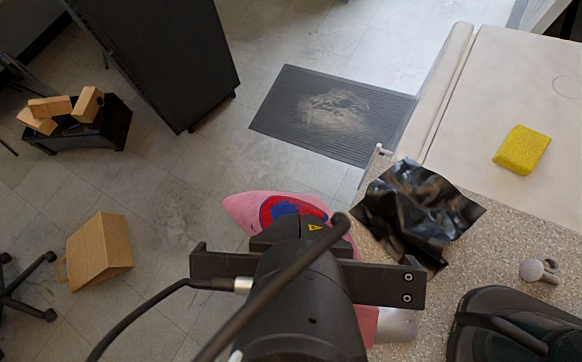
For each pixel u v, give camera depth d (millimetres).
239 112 1849
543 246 491
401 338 459
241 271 194
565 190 582
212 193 1640
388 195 527
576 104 652
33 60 2501
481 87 712
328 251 179
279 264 156
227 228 1536
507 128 657
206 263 198
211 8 1307
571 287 461
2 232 1793
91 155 1925
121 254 1511
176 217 1618
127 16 1085
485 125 670
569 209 567
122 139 1897
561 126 637
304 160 1622
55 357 1419
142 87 1334
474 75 730
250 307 73
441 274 501
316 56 1929
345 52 1898
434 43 1797
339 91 1769
